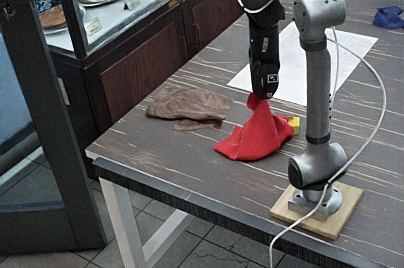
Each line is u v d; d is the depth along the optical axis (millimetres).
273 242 1222
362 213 1263
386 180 1335
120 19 2284
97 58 2132
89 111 2232
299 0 990
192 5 2519
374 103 1569
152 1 2312
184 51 2570
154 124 1599
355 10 1993
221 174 1410
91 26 2199
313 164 1184
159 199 1421
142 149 1519
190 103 1617
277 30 1272
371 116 1526
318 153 1176
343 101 1591
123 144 1544
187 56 2534
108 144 1551
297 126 1484
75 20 1991
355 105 1571
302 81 1687
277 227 1262
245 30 1965
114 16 2311
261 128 1427
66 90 2243
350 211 1252
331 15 987
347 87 1640
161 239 1915
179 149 1503
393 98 1577
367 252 1179
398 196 1291
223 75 1758
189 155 1479
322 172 1192
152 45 2365
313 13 976
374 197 1297
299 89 1657
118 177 1470
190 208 1373
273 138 1432
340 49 1804
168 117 1602
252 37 1284
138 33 2280
